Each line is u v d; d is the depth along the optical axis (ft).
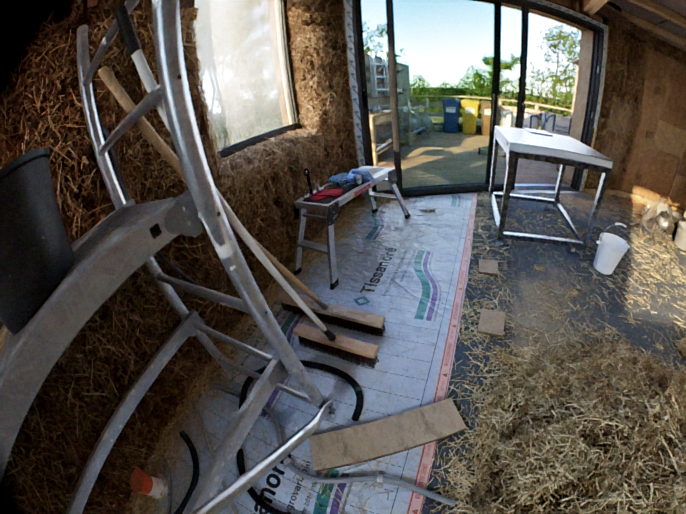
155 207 1.122
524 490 2.078
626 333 4.090
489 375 3.718
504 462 2.588
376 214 7.903
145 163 1.977
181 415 2.971
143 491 1.628
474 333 4.334
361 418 3.280
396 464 2.805
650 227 7.579
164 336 2.777
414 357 4.035
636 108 7.389
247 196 4.031
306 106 5.497
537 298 4.928
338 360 4.005
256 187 4.131
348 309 4.398
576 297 4.901
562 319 4.481
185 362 3.167
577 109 8.353
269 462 1.758
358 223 7.495
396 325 4.543
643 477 1.529
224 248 1.395
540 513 1.900
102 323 1.782
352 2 4.338
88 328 1.540
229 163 3.665
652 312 4.424
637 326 4.185
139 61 0.593
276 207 5.106
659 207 6.176
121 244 0.802
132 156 1.765
